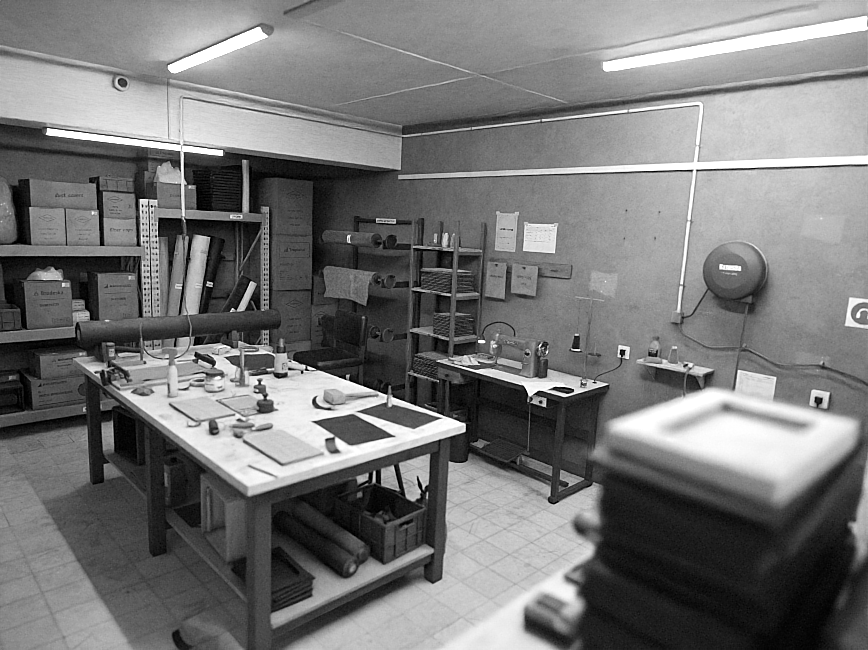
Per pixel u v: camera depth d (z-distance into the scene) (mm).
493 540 3443
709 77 3349
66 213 4620
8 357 4964
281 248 5823
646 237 3886
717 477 768
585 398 4025
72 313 4764
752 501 737
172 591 2826
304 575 2555
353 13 2613
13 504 3572
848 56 2846
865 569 897
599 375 4126
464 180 4995
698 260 3656
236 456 2362
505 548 3362
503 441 4624
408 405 3149
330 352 4724
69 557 3057
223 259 6094
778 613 769
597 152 4089
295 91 4254
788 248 3295
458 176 5006
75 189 4656
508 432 4871
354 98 4398
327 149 4980
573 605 1201
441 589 2950
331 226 6441
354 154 5176
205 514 2958
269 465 2292
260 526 2226
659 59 2930
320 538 2827
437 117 4998
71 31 3061
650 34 2691
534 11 2484
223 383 3237
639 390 4008
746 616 778
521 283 4568
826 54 2835
